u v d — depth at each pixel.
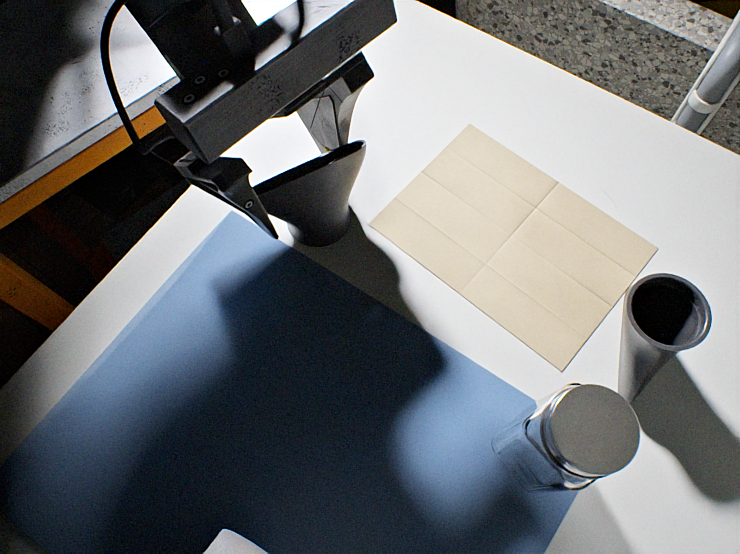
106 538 0.375
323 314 0.434
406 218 0.464
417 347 0.423
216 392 0.410
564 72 0.519
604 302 0.432
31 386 0.419
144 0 0.319
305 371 0.418
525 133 0.494
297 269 0.448
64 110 0.502
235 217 0.468
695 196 0.466
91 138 0.501
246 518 0.380
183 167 0.376
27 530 0.376
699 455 0.388
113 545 0.376
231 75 0.270
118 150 0.532
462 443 0.395
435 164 0.483
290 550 0.372
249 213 0.396
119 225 1.158
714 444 0.391
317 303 0.437
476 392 0.409
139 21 0.333
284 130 0.502
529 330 0.425
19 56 0.529
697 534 0.369
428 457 0.392
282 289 0.440
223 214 0.471
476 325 0.429
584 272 0.442
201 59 0.334
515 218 0.462
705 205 0.463
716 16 0.528
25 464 0.390
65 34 0.538
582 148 0.487
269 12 0.541
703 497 0.378
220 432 0.401
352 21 0.287
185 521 0.379
